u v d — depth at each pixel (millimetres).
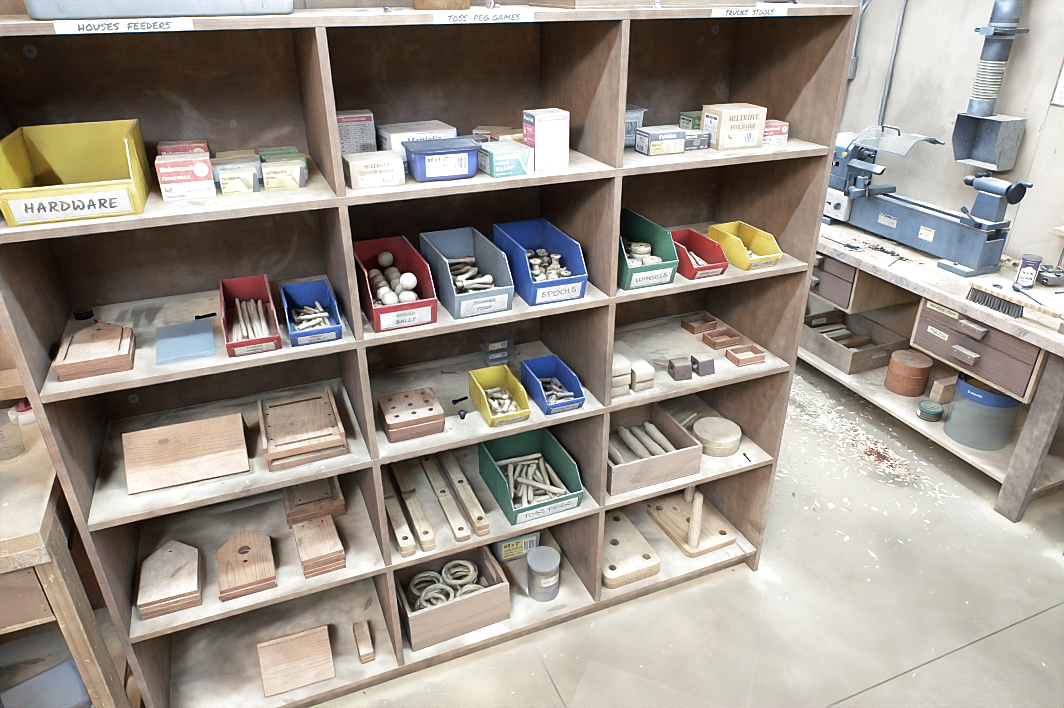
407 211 1912
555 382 1969
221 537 1938
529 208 2044
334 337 1542
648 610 2316
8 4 1429
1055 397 2448
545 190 1997
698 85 2084
